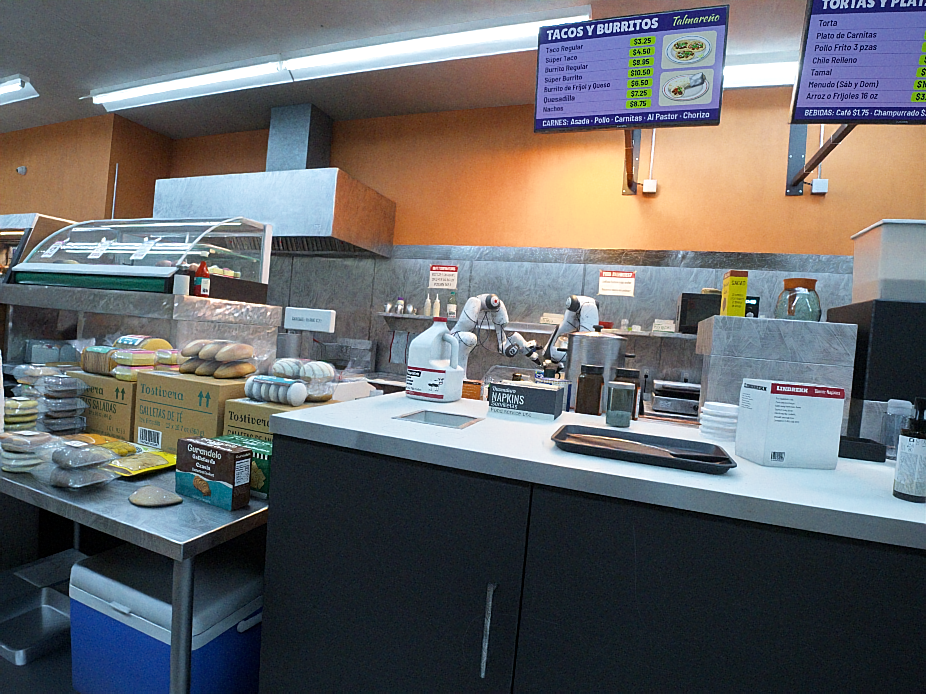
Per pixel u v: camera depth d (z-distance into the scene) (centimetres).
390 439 89.9
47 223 253.0
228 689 119.7
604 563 77.5
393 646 90.8
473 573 85.3
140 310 194.9
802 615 67.6
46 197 546.0
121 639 115.7
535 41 314.9
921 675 62.3
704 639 72.2
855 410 147.3
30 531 191.3
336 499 95.4
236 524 101.2
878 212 332.4
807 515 66.7
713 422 116.1
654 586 74.8
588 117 242.3
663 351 382.7
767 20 283.8
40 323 248.1
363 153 480.7
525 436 101.0
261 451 117.2
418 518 89.1
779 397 89.9
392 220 462.7
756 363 153.0
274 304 517.5
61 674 128.3
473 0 294.0
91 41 365.6
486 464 83.4
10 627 144.2
